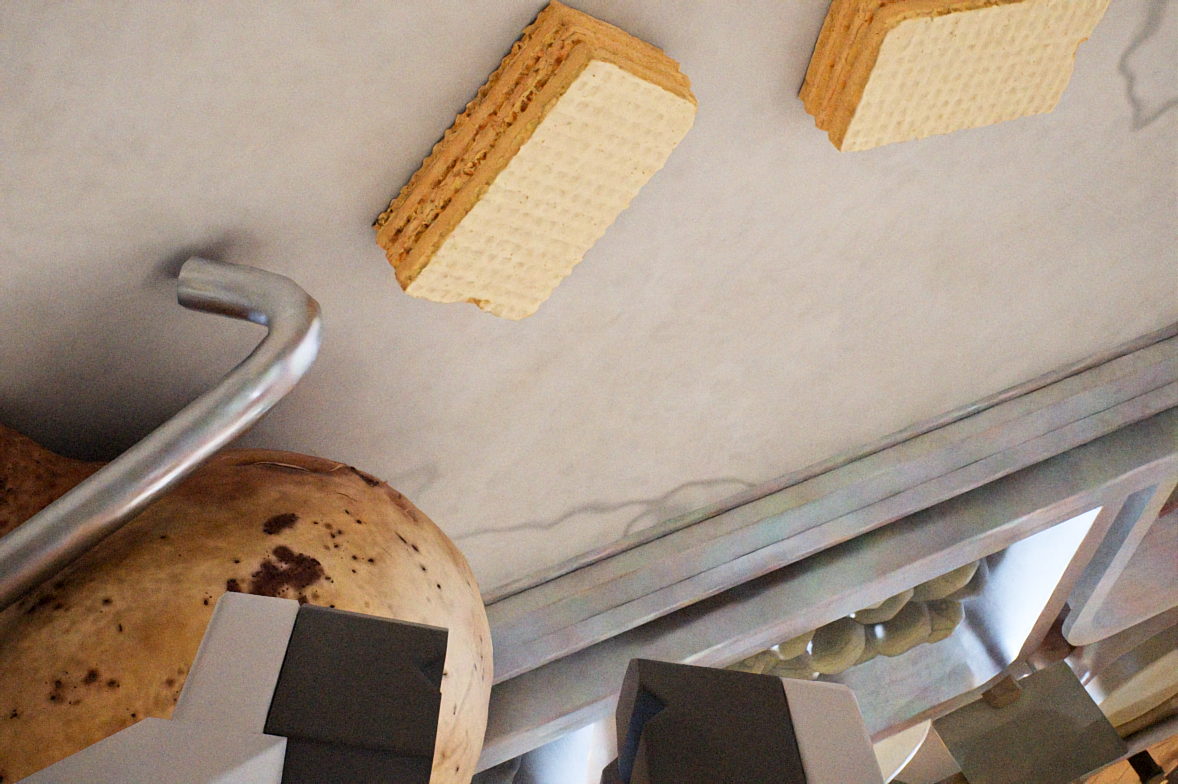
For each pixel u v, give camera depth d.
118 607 0.213
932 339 0.375
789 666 0.584
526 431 0.325
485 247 0.250
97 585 0.216
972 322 0.377
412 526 0.247
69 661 0.208
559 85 0.232
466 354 0.295
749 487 0.390
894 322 0.360
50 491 0.241
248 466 0.244
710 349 0.333
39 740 0.204
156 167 0.227
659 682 0.099
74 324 0.243
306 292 0.238
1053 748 0.672
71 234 0.230
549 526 0.359
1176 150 0.359
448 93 0.242
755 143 0.287
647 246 0.295
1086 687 0.738
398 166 0.249
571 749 0.506
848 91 0.267
